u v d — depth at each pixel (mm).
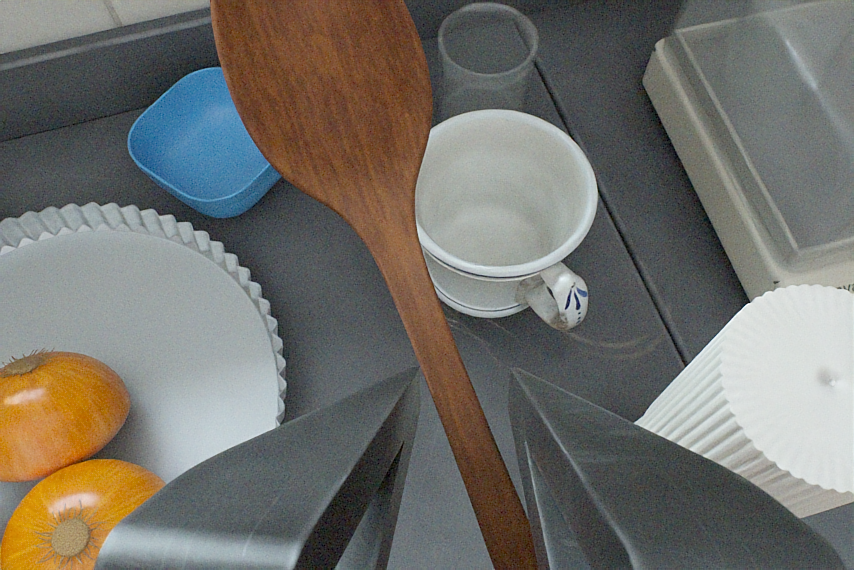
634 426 105
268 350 476
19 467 384
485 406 460
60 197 530
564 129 553
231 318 486
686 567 68
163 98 512
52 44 501
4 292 496
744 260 473
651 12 603
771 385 233
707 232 513
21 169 541
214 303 491
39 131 552
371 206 144
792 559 69
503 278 390
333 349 477
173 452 448
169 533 73
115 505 367
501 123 433
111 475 380
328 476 88
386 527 117
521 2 586
